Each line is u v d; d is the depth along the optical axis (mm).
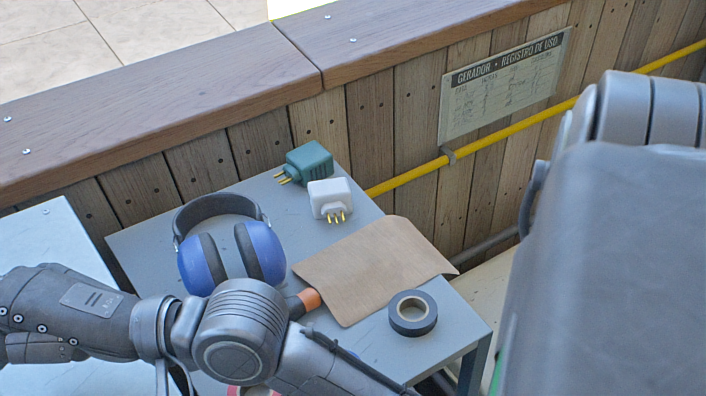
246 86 839
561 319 152
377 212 861
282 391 557
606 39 1245
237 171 941
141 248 802
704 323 152
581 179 180
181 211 791
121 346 507
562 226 171
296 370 537
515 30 1070
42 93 806
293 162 856
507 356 184
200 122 810
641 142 263
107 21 2635
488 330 762
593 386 140
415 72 999
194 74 846
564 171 185
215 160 890
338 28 927
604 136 265
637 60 1369
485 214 1453
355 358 578
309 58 886
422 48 948
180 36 2607
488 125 1216
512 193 1460
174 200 896
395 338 748
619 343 147
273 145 933
